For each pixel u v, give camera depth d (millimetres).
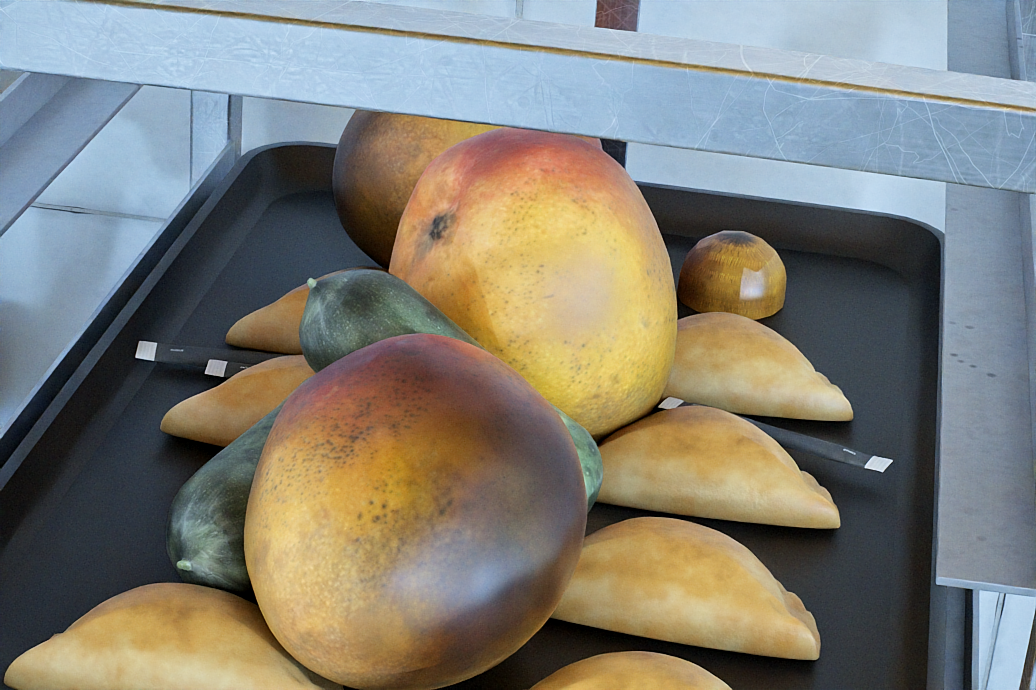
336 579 820
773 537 1005
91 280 1493
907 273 1263
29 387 1535
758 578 925
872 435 1095
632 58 642
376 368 868
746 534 1006
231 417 1036
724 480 1007
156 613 865
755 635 913
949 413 792
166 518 988
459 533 824
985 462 762
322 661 834
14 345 1523
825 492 1031
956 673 920
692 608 917
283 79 661
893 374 1154
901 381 1147
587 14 1362
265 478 858
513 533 833
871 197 1378
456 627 825
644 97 645
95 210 1472
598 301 988
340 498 827
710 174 1390
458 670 842
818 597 963
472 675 859
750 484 1006
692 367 1099
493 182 995
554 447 862
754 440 1019
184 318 1160
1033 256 868
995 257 915
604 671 848
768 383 1096
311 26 653
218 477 914
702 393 1098
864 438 1091
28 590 930
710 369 1098
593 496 970
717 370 1098
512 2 1367
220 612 866
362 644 823
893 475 1061
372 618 819
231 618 864
